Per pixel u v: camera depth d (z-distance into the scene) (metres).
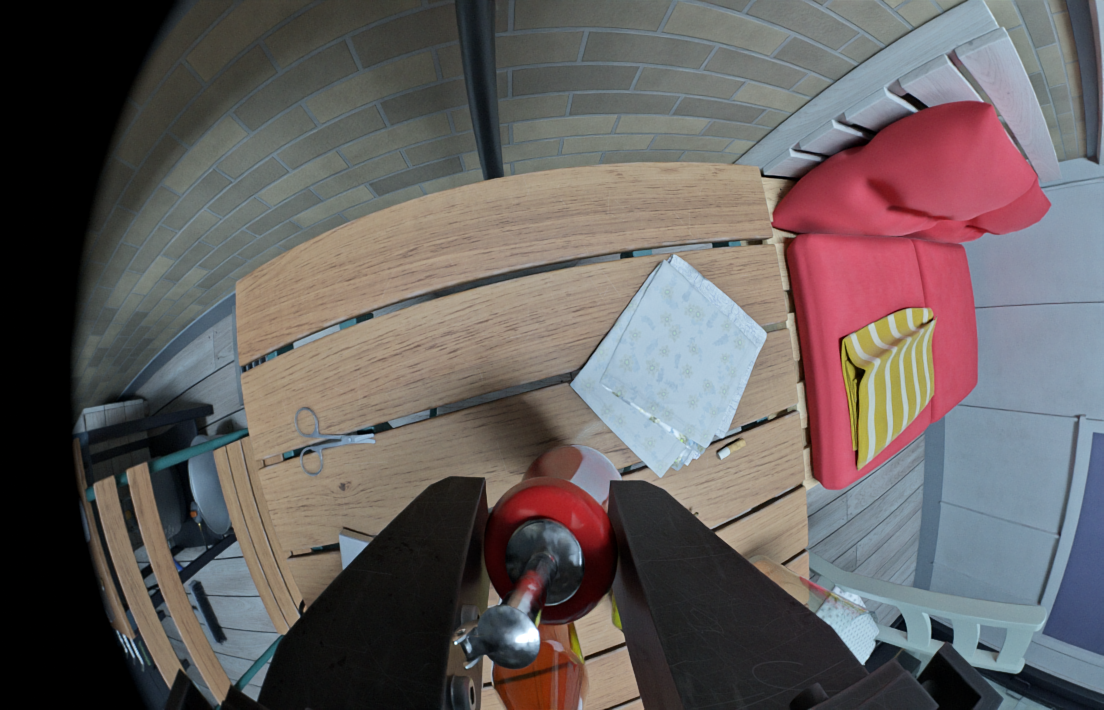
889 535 1.609
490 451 0.259
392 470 0.227
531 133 0.592
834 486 0.850
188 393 0.379
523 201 0.259
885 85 0.441
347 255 0.203
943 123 0.377
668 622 0.055
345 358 0.208
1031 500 1.032
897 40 0.377
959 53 0.280
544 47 0.377
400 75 0.300
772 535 0.366
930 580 1.682
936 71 0.339
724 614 0.058
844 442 0.818
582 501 0.078
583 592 0.073
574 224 0.276
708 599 0.061
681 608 0.058
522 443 0.268
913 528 1.726
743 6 0.353
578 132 0.640
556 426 0.278
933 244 1.015
